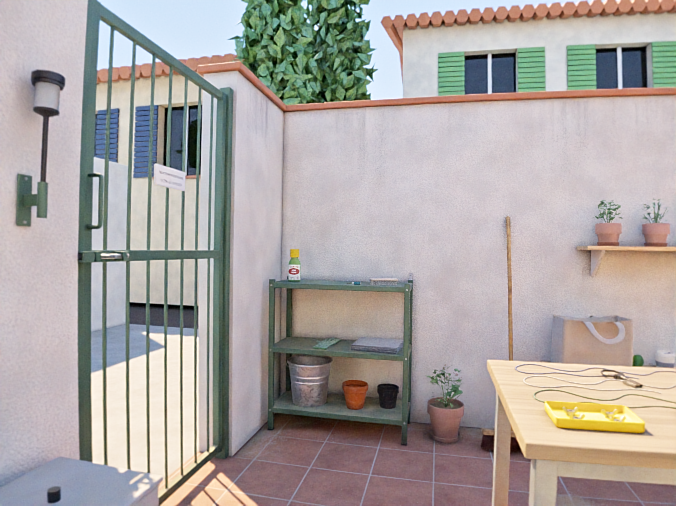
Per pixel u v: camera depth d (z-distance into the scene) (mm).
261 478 1989
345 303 2786
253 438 2414
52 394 1137
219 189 2123
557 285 2505
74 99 1197
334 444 2364
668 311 2369
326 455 2233
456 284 2633
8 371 1011
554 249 2509
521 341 2547
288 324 2833
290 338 2786
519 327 2551
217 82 2226
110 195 5590
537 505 757
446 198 2649
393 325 2717
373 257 2748
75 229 1214
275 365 2798
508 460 1234
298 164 2861
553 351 2320
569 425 788
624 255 2423
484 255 2598
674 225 2364
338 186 2800
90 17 1262
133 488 972
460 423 2623
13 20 999
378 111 2744
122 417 2660
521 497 1838
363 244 2762
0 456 983
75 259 1216
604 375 1127
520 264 2551
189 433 2464
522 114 2551
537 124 2532
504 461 1237
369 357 2403
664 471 717
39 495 920
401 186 2710
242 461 2148
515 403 929
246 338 2362
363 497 1845
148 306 1607
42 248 1107
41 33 1079
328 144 2816
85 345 1291
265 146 2586
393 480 1989
